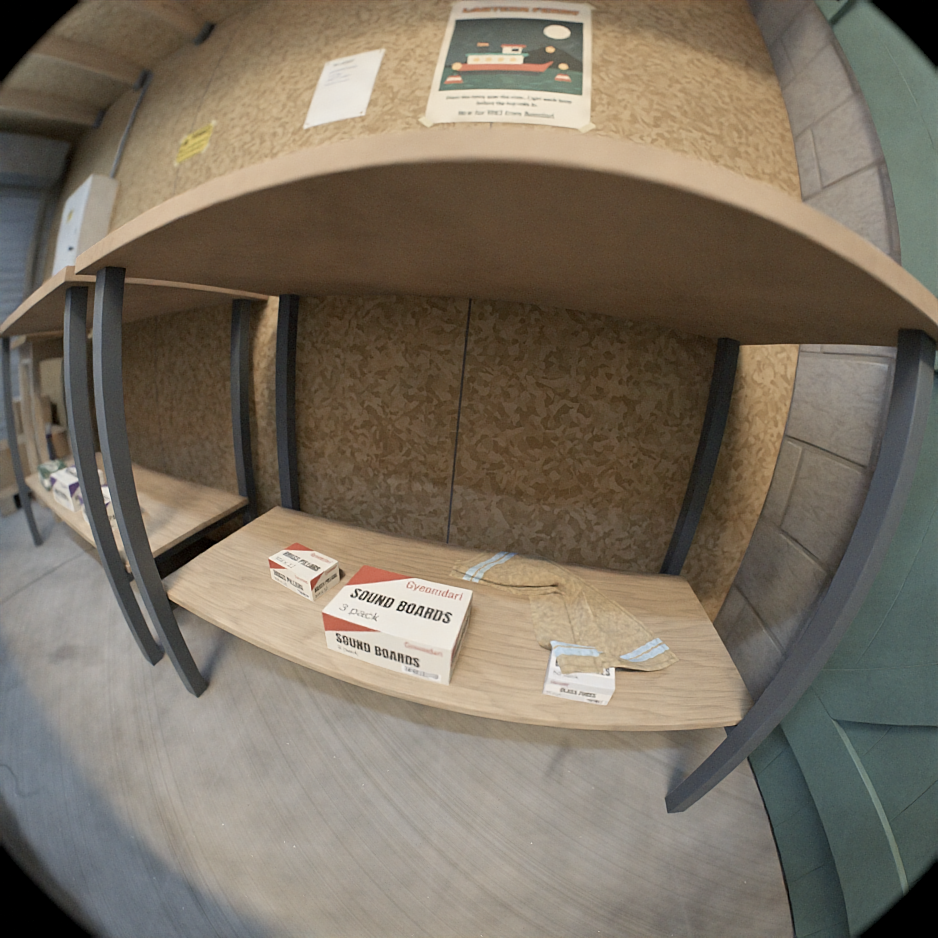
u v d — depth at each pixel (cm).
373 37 53.6
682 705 40.9
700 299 40.8
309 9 47.3
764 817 31.9
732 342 61.5
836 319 26.3
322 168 19.1
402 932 20.1
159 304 68.8
